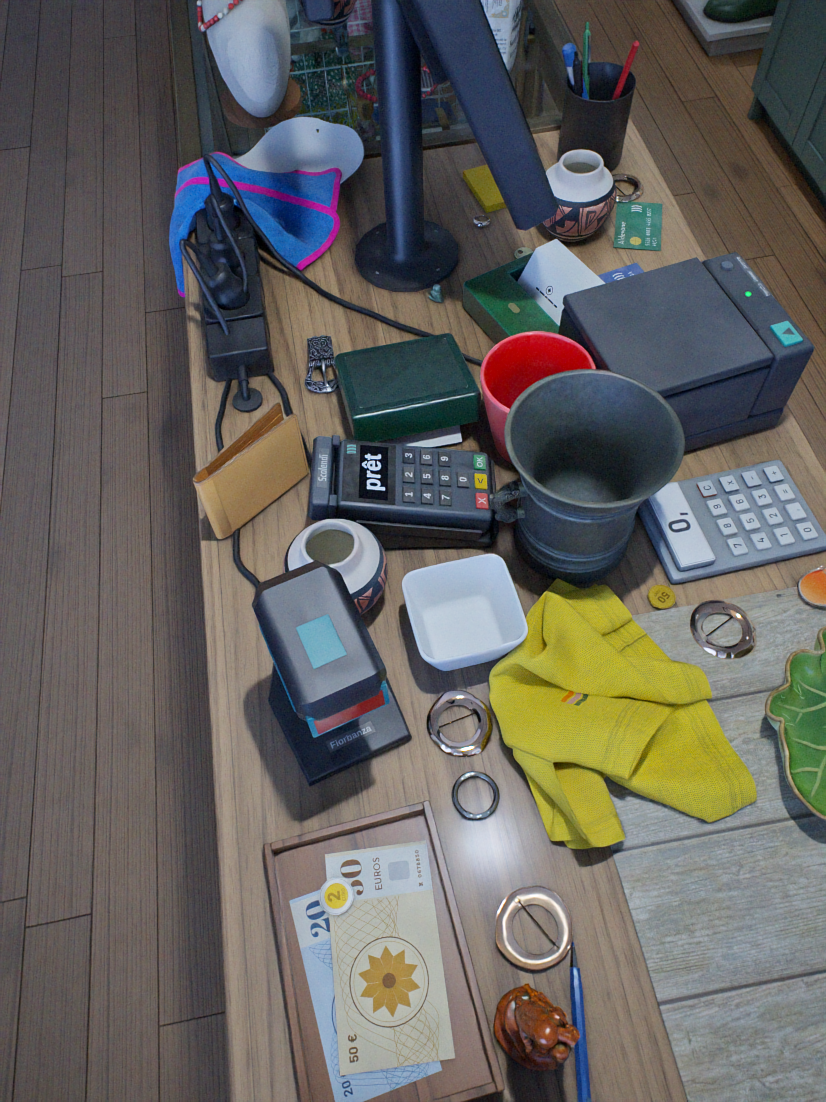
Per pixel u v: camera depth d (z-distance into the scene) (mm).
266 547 808
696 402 774
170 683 1736
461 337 944
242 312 918
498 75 672
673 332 776
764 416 834
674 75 2803
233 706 724
